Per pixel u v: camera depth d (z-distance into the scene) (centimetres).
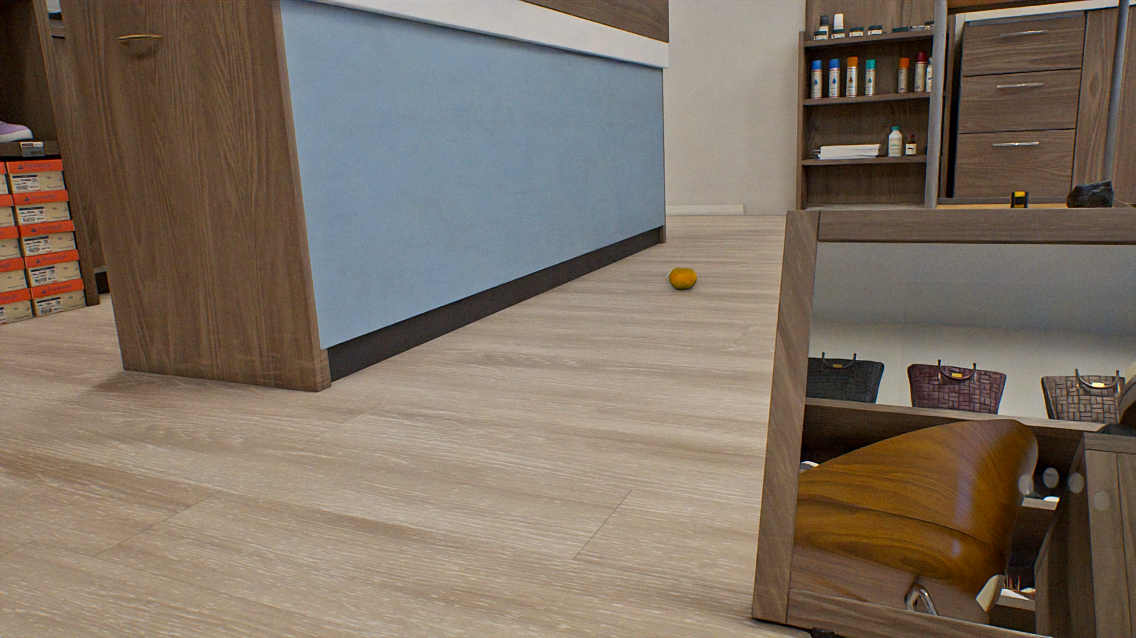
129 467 120.5
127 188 163.9
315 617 79.1
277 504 105.1
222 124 148.8
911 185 404.0
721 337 180.0
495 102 208.5
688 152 451.6
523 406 139.5
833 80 395.9
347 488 109.1
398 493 106.7
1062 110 328.1
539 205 234.5
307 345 151.9
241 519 101.3
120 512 105.1
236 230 153.3
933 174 183.4
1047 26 324.0
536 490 105.5
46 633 78.6
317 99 149.2
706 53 435.4
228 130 148.5
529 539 92.5
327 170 152.6
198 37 146.7
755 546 88.5
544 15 225.7
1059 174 333.4
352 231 160.0
